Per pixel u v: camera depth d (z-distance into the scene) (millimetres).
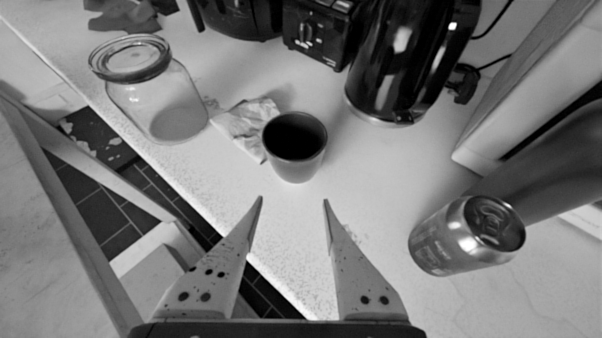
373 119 407
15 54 1276
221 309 107
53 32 575
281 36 592
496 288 279
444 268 243
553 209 226
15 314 226
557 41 218
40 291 237
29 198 294
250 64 521
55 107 1505
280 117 305
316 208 331
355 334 99
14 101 463
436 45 257
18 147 338
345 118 433
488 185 277
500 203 212
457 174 370
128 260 915
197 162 370
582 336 254
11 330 219
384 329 102
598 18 184
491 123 289
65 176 1364
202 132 405
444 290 276
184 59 526
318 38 473
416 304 268
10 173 313
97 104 438
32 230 272
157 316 106
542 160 213
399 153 390
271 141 317
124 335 222
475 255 197
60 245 263
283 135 334
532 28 419
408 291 275
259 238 305
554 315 265
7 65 1274
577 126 187
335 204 335
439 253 233
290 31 508
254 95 463
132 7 651
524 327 258
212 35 586
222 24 532
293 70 513
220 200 334
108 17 596
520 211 249
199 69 506
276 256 293
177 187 347
